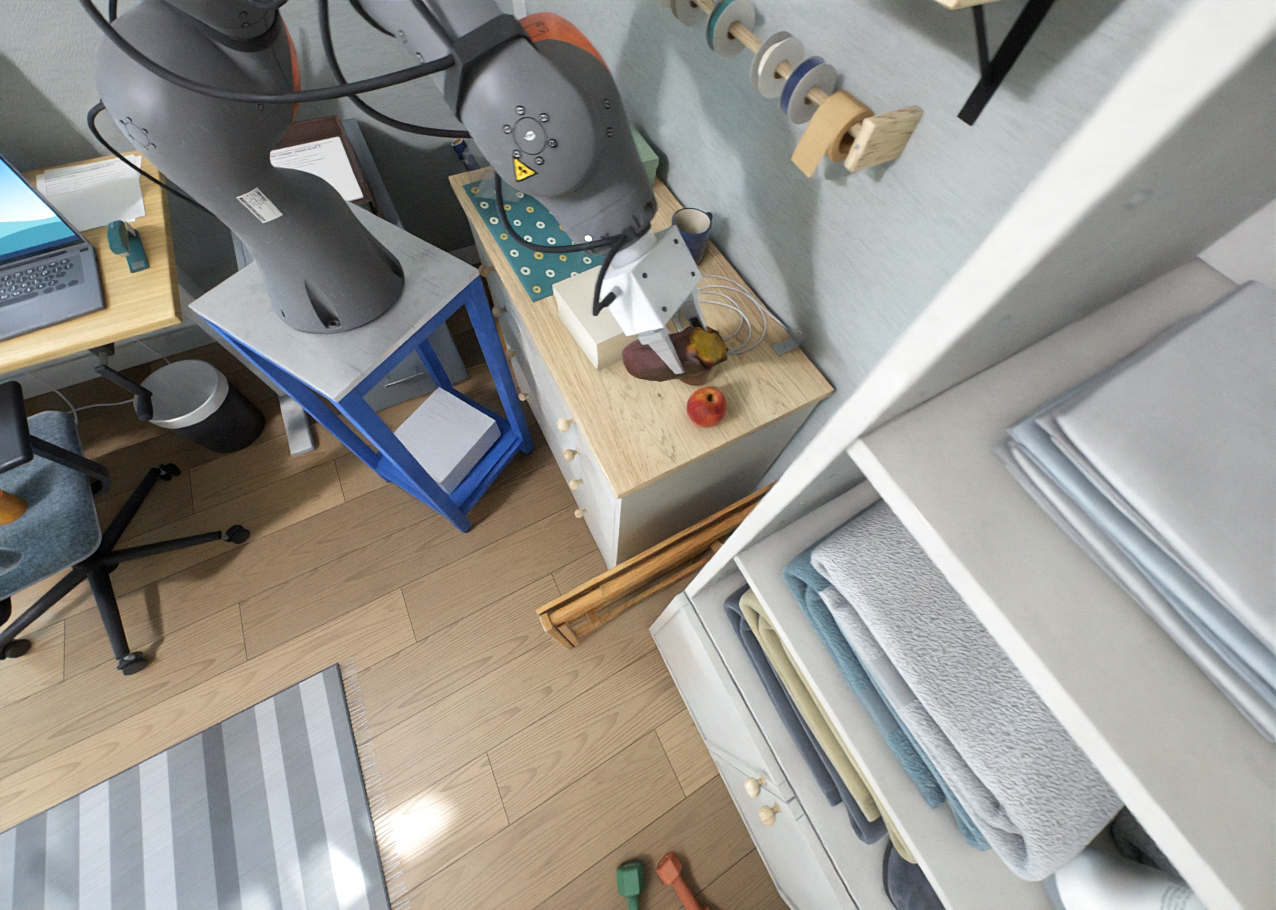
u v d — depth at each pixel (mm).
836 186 727
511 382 1352
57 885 1122
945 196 589
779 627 526
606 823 1253
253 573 1487
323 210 760
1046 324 295
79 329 1019
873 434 290
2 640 1273
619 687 1407
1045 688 236
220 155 606
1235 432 265
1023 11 453
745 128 853
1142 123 129
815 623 518
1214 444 259
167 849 1165
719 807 1286
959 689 405
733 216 984
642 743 1344
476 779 1278
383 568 1521
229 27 525
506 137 383
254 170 647
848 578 450
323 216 761
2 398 1007
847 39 622
